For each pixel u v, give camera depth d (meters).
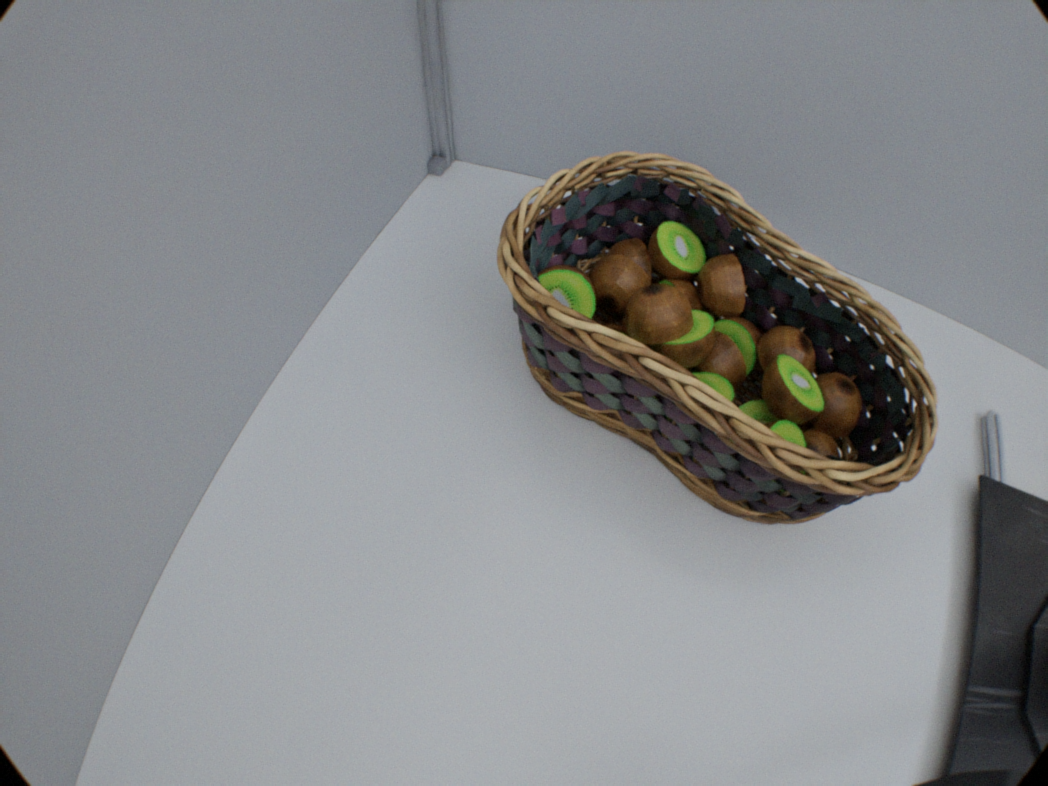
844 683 0.350
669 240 0.490
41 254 0.224
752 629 0.383
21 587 0.241
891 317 0.376
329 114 0.450
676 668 0.370
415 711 0.353
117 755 0.299
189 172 0.323
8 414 0.224
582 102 0.562
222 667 0.360
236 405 0.462
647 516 0.438
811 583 0.400
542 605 0.400
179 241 0.338
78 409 0.284
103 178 0.252
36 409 0.247
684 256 0.490
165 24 0.242
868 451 0.400
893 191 0.480
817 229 0.567
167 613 0.380
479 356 0.523
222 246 0.385
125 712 0.323
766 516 0.403
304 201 0.467
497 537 0.430
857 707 0.336
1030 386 0.503
